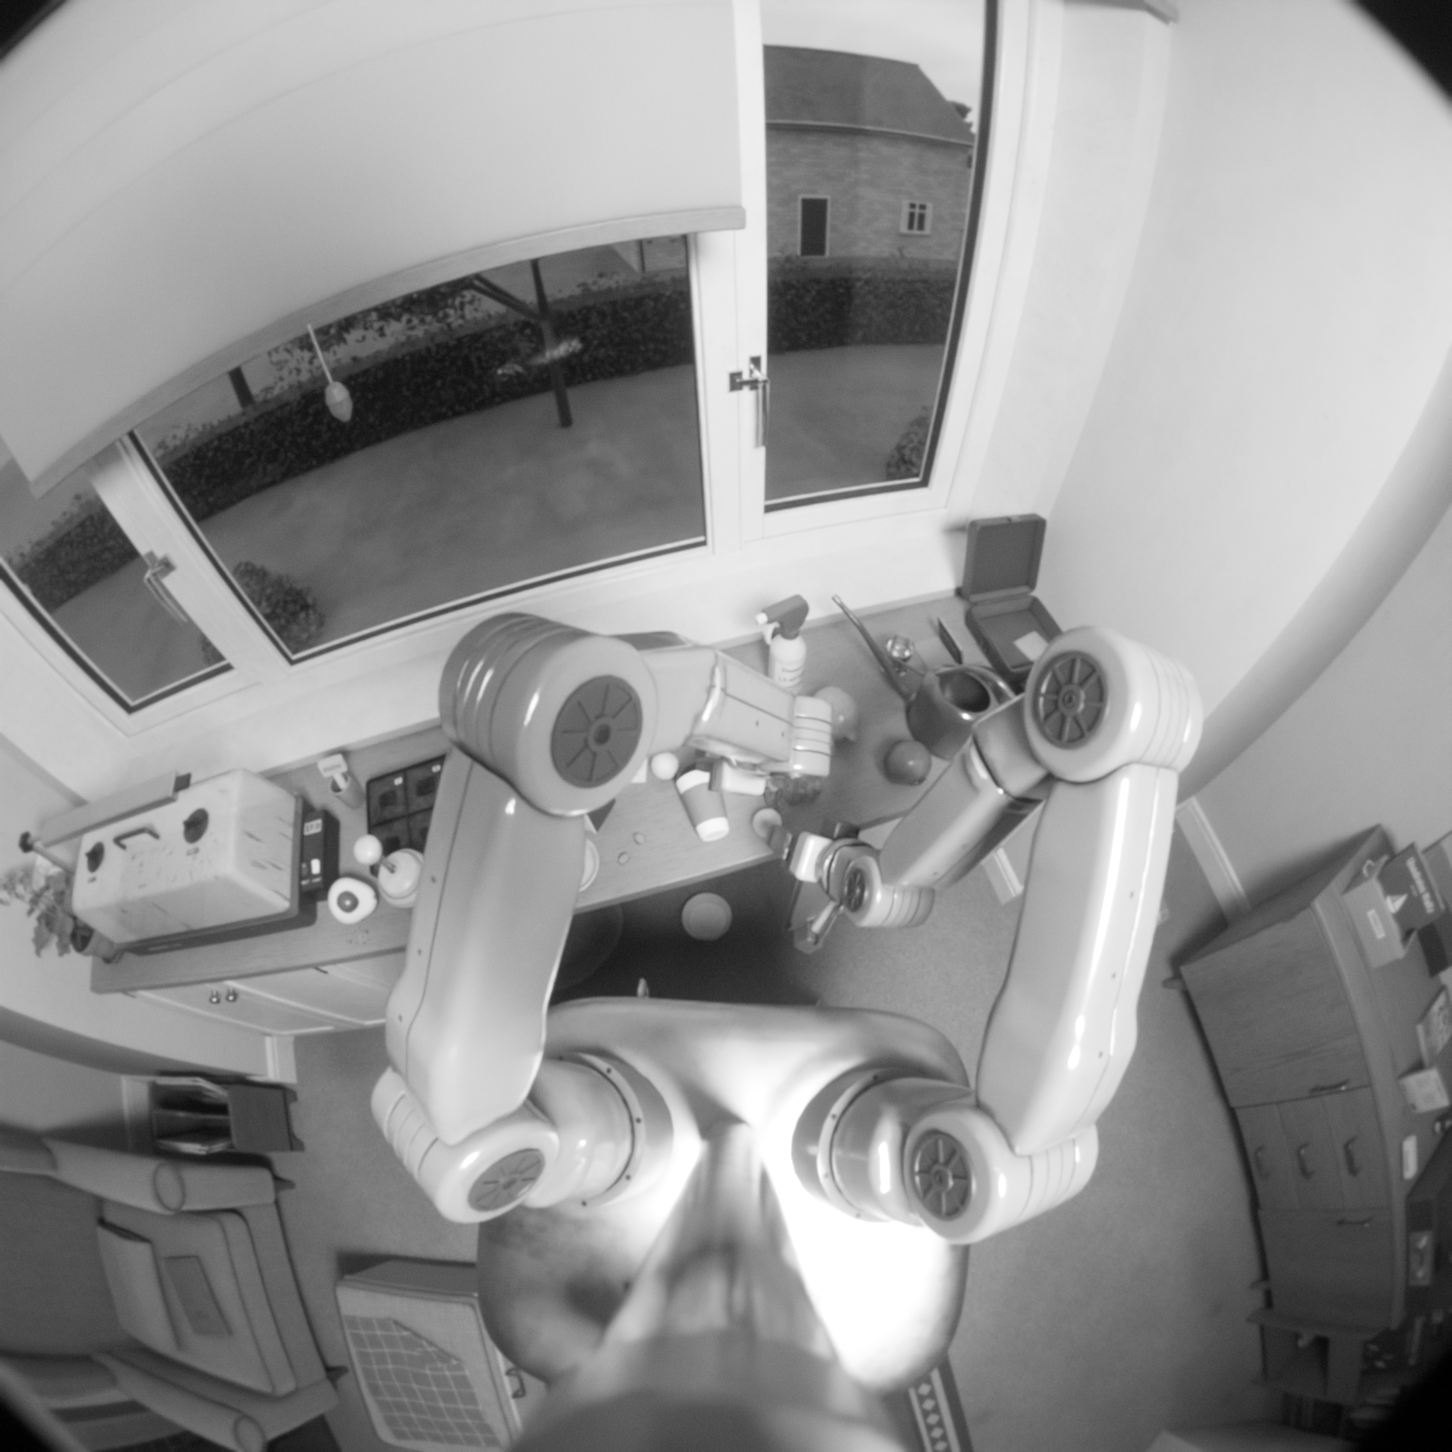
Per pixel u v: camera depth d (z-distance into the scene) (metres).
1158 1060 1.209
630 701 0.294
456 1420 0.558
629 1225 0.423
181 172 0.214
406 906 0.724
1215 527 0.632
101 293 0.256
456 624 1.059
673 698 0.341
